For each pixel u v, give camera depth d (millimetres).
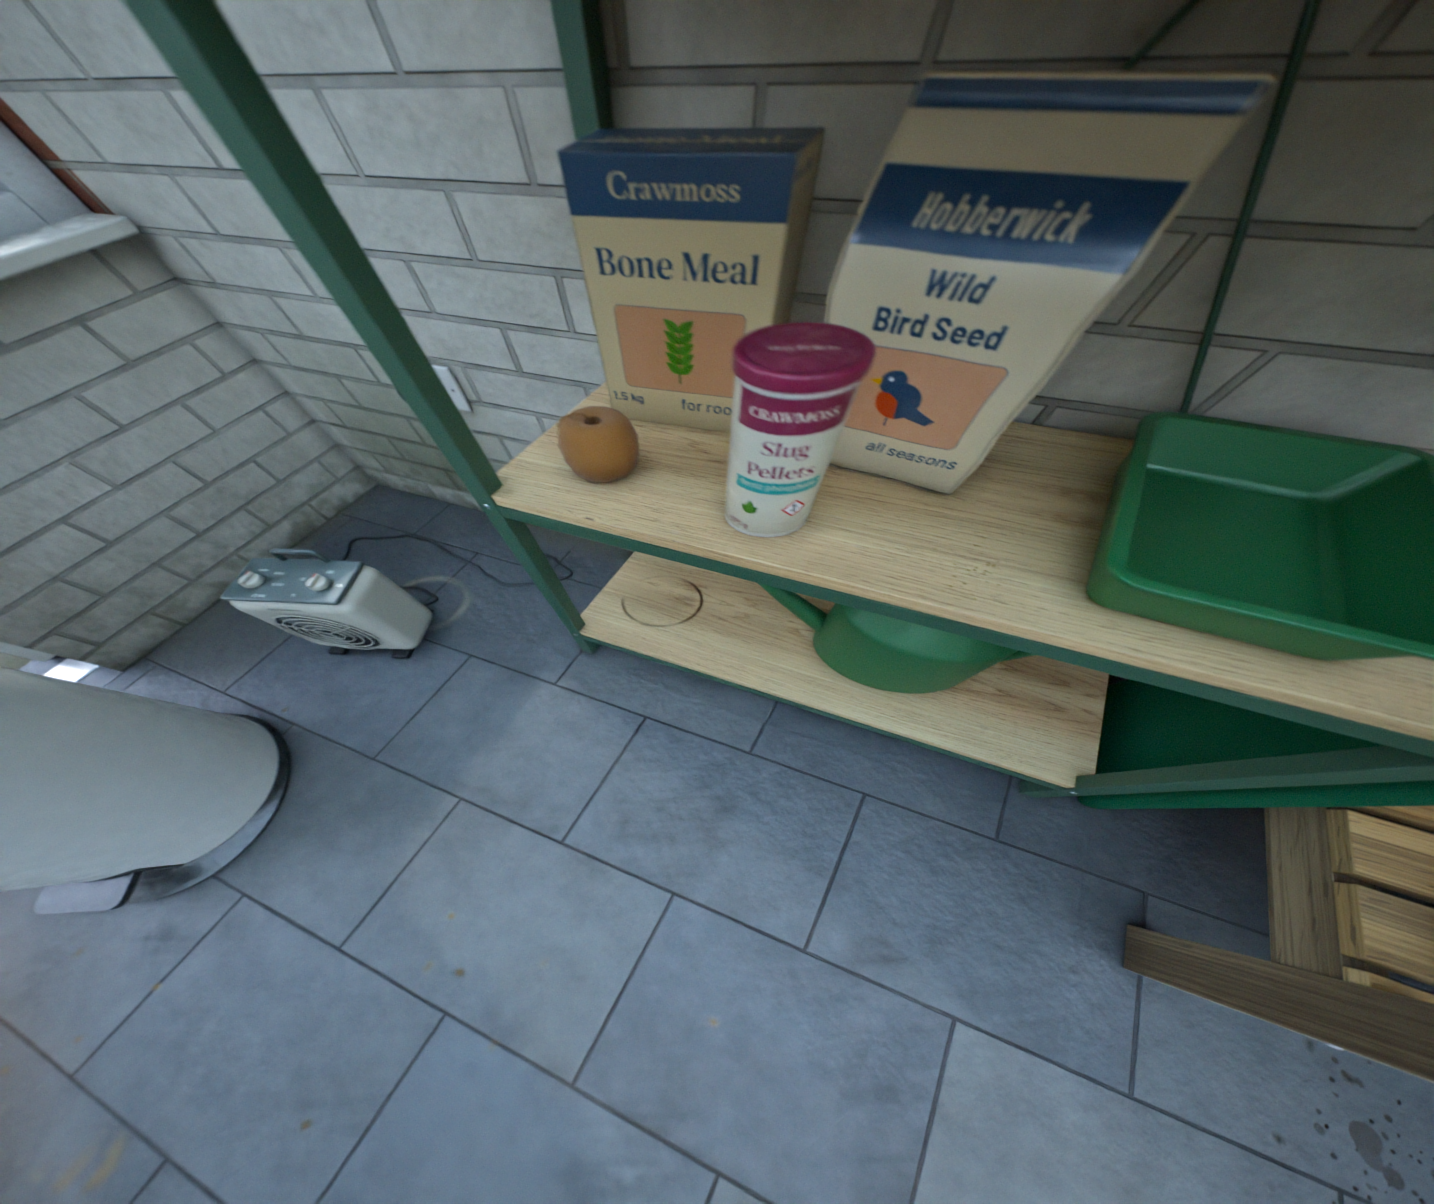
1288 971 455
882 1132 536
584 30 322
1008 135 246
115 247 692
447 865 717
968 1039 575
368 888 705
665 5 314
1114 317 377
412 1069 589
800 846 704
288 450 1016
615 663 897
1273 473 390
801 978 617
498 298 572
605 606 830
